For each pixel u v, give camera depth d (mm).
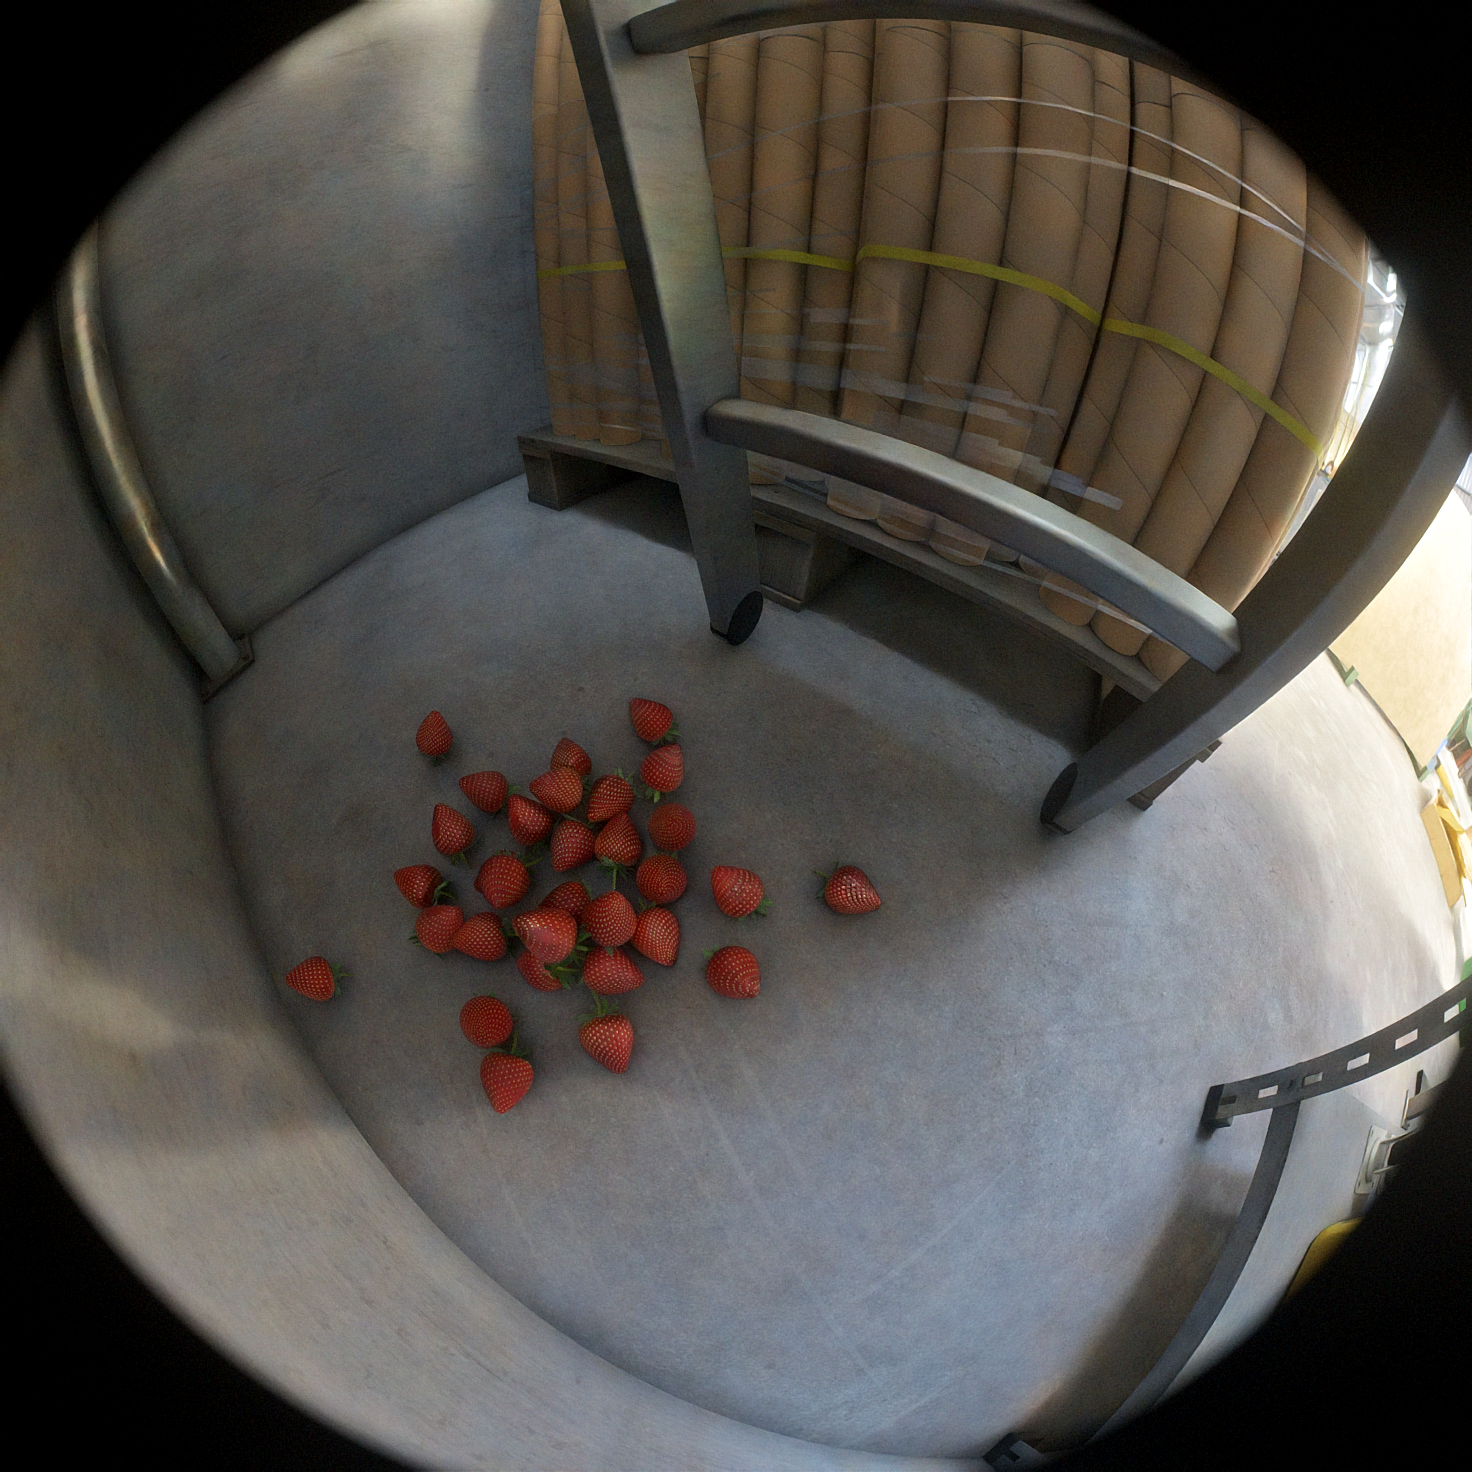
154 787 223
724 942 325
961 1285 142
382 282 407
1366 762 456
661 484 828
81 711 135
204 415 302
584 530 703
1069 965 302
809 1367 106
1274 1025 206
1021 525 210
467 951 279
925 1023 284
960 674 520
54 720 95
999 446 328
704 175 153
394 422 593
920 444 372
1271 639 126
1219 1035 226
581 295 459
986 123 117
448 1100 229
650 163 130
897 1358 102
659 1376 100
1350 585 70
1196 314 136
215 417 320
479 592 592
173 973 134
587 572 622
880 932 331
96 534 191
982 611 609
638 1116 241
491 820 378
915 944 324
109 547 228
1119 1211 148
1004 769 433
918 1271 157
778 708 473
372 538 682
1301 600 103
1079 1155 195
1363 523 54
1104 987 285
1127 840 377
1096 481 297
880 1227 186
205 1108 85
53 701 97
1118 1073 233
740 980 272
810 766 429
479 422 731
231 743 404
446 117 225
